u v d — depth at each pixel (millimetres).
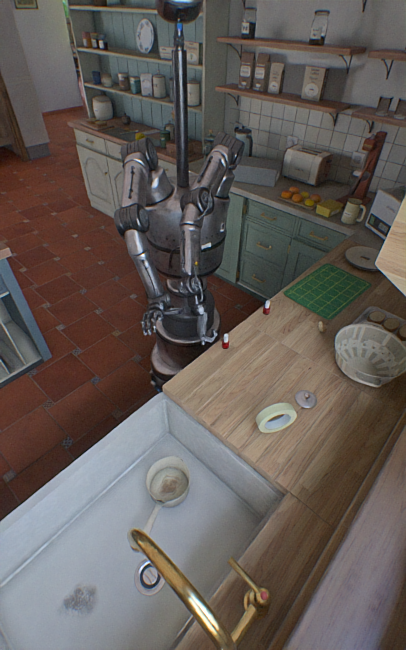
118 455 1083
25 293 2890
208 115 2619
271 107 2446
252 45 2130
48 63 6674
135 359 2381
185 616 897
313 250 2169
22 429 1984
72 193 4359
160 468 1163
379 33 1861
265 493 960
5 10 4159
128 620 890
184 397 1081
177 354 1901
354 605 531
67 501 990
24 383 2221
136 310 2753
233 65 2502
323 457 945
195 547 1011
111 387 2207
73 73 7082
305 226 2145
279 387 1114
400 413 1051
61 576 956
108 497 1109
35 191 4387
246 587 733
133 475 1161
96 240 3531
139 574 962
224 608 707
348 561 572
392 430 1007
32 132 5019
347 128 2183
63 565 974
